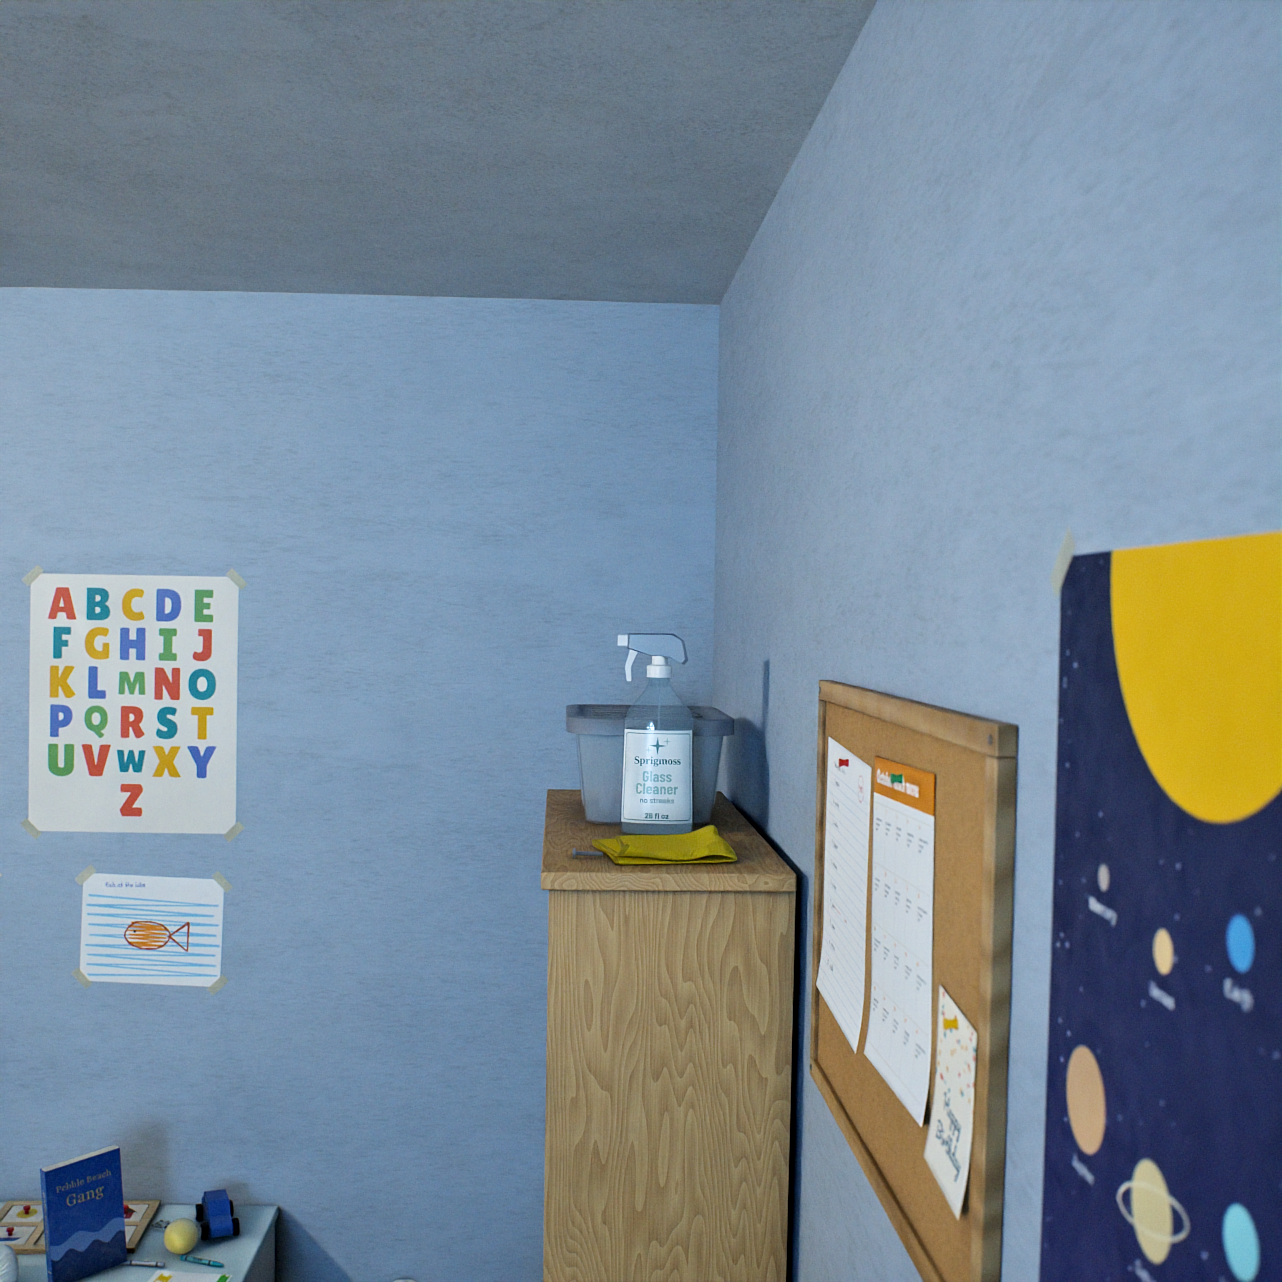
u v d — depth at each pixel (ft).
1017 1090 3.078
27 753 9.168
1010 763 3.125
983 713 3.392
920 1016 3.770
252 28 4.977
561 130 6.020
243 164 6.535
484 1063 9.374
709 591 9.404
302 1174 9.318
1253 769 2.050
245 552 9.226
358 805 9.297
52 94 5.634
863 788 4.525
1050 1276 2.830
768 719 6.879
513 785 9.352
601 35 5.008
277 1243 9.316
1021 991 3.069
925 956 3.725
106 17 4.882
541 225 7.520
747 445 7.840
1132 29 2.531
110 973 9.221
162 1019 9.248
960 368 3.637
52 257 8.320
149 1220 8.871
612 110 5.767
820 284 5.664
